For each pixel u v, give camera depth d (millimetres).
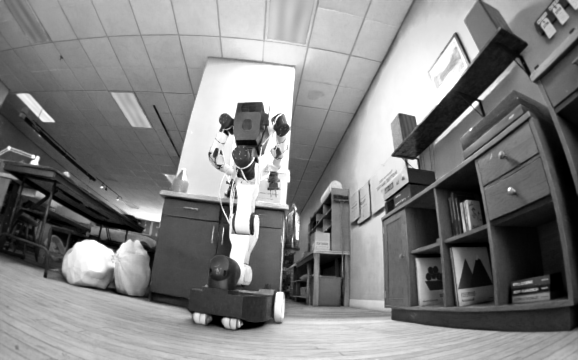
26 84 3501
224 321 1146
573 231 591
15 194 1763
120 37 2966
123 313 1003
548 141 729
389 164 2941
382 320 1783
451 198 1369
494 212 942
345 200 4308
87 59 3238
